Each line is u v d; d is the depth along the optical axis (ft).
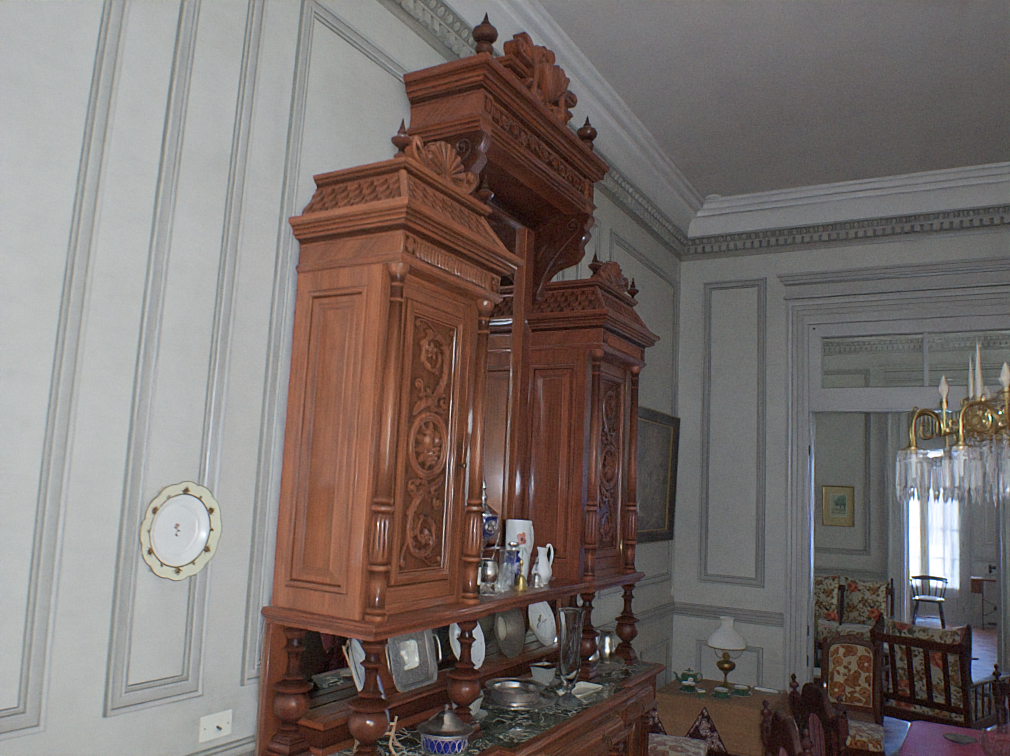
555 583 10.784
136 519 6.634
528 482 11.930
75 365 6.195
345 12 9.162
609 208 16.058
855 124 14.816
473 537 8.617
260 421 7.917
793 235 18.672
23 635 5.796
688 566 18.961
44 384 6.007
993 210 16.564
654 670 12.163
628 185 16.446
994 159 15.890
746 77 13.383
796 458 18.018
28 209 5.920
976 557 40.342
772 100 14.115
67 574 6.119
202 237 7.347
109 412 6.482
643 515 17.183
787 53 12.562
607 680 11.296
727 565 18.512
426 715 9.042
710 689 17.150
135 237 6.729
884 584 29.166
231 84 7.673
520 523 11.037
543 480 11.811
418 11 10.215
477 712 9.275
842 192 17.768
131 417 6.636
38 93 5.992
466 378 8.896
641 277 17.575
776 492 18.198
